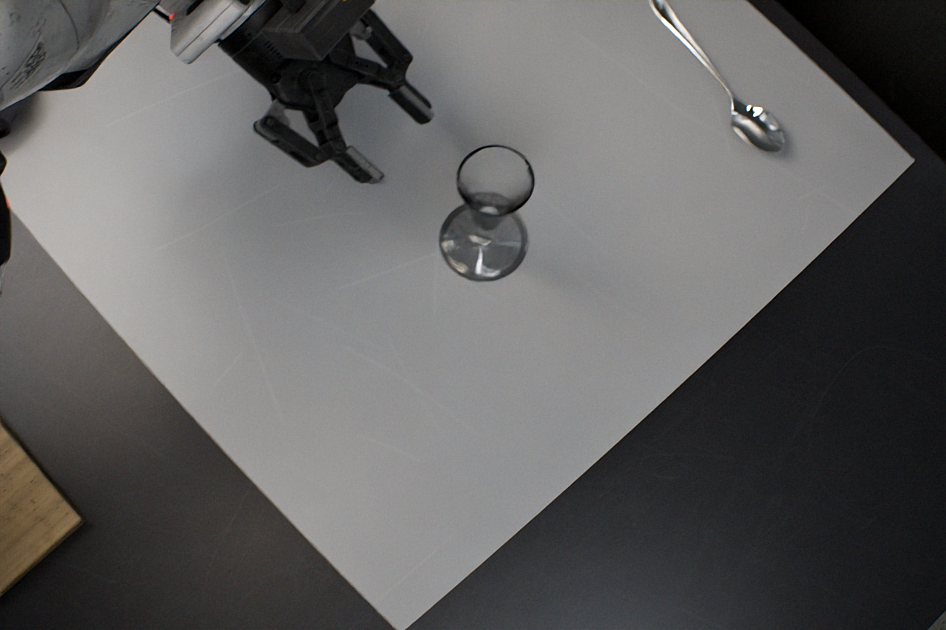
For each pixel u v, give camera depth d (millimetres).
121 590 1020
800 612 1033
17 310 1069
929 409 1074
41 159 1098
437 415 1059
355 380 1064
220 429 1051
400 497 1044
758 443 1064
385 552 1033
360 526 1037
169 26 1129
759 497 1053
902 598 1037
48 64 570
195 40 875
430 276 1085
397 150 1108
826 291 1094
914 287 1098
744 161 1116
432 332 1074
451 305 1080
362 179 987
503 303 1082
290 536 1035
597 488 1052
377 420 1057
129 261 1080
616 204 1103
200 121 1109
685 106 1125
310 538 1034
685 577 1037
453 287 1083
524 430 1059
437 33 1134
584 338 1077
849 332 1087
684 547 1043
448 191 1101
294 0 869
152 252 1082
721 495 1053
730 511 1050
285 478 1044
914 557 1045
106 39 842
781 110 1128
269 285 1079
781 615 1032
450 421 1059
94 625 1012
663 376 1072
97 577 1022
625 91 1127
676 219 1102
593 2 1145
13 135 1102
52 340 1064
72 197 1091
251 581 1026
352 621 1022
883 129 1129
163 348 1064
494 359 1071
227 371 1062
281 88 952
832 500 1054
